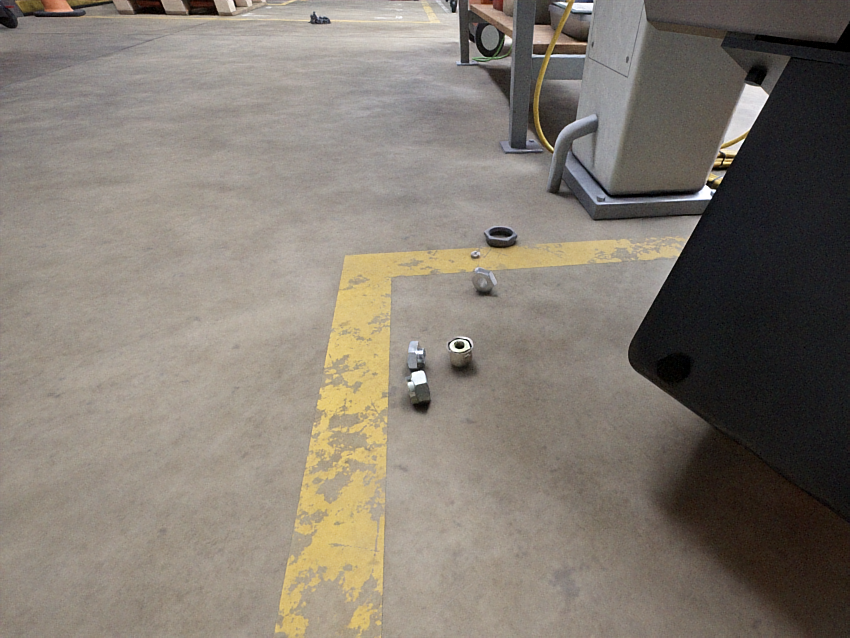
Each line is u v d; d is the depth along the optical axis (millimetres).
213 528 317
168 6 2855
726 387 238
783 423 220
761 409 227
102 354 450
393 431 386
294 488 342
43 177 793
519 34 813
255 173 835
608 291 563
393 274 579
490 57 1900
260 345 467
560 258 622
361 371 441
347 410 402
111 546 305
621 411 411
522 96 895
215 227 665
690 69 583
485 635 271
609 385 436
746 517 334
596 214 712
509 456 370
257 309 514
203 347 462
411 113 1194
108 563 297
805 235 194
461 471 358
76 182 780
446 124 1122
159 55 1758
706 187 762
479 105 1281
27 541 306
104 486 339
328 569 297
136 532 313
